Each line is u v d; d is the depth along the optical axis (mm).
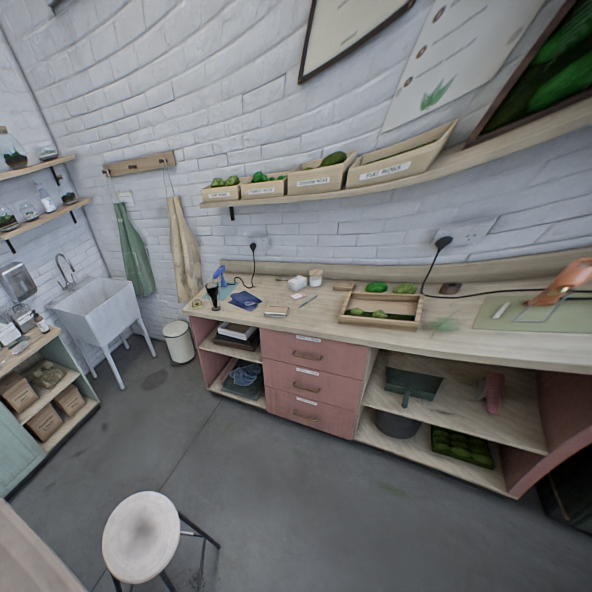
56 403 2601
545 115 1225
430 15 1274
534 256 1428
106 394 2883
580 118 1137
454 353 1230
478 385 1620
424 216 1472
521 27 1240
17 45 2212
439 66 1293
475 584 1487
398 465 1812
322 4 1349
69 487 2200
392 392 1676
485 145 1237
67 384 2373
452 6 1259
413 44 1300
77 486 2190
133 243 2530
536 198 1366
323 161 1424
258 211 1859
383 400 1650
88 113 2141
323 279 1856
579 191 1345
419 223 1492
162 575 1119
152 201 2264
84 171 2468
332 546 1586
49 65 2135
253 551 1637
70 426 2502
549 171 1333
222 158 1788
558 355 1164
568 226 1389
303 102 1465
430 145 1220
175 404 2575
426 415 1542
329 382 1680
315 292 1767
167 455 2210
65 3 1899
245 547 1659
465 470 1652
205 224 2126
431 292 1531
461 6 1255
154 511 1260
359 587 1479
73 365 2428
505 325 1287
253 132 1625
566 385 1440
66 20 1933
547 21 1233
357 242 1661
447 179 1393
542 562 1544
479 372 1682
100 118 2101
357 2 1314
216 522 1787
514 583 1499
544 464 1424
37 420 2341
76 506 2073
